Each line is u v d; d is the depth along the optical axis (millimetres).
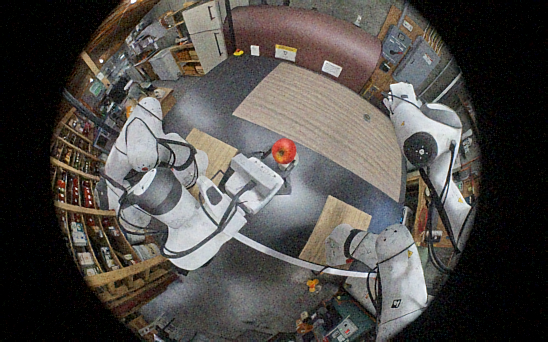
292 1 521
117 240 536
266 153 319
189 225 172
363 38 403
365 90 1201
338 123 641
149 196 134
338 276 986
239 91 712
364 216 468
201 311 738
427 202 457
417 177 666
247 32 718
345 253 323
